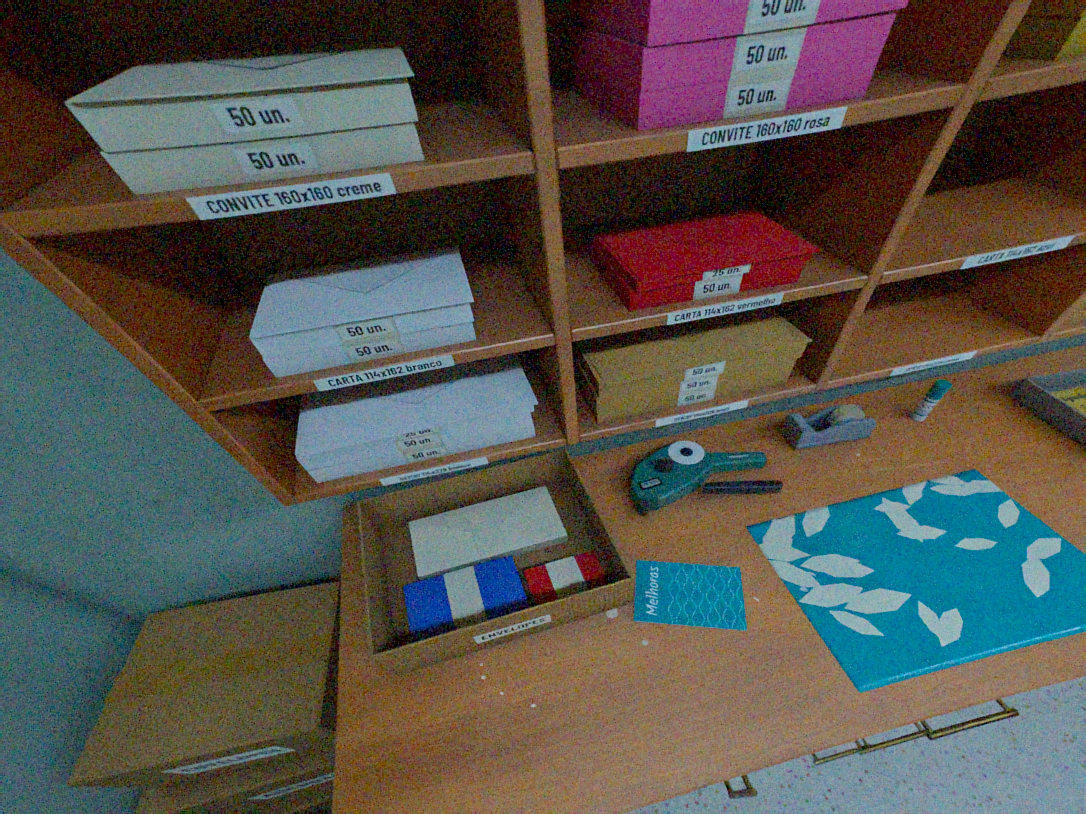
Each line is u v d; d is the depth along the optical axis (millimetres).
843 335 515
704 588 715
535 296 461
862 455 879
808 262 483
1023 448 868
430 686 645
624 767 569
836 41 312
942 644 643
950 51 348
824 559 739
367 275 422
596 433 541
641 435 955
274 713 758
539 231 356
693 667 641
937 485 822
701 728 591
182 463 726
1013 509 781
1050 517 768
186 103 258
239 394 389
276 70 294
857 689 611
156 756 730
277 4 385
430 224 536
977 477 829
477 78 426
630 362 518
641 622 689
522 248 454
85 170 321
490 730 604
